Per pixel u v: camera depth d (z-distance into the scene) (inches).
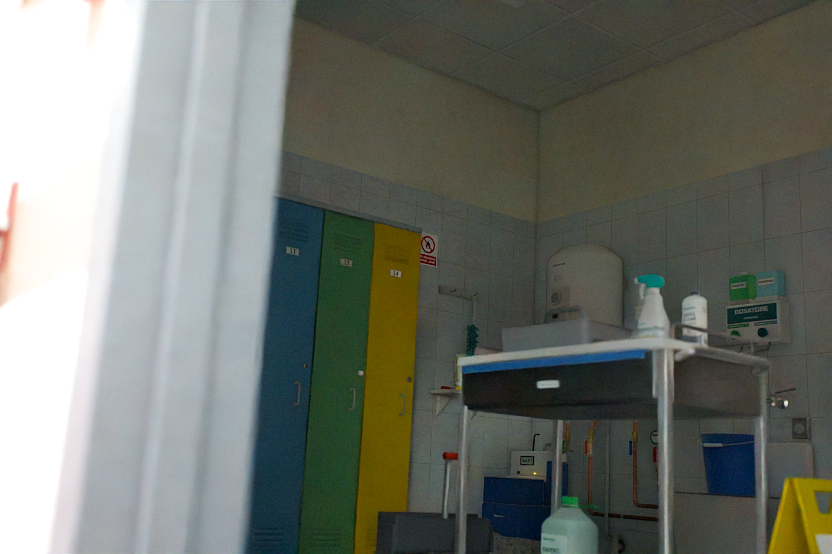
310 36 197.59
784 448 164.89
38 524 37.31
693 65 200.34
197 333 35.52
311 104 195.22
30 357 43.11
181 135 36.89
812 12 178.56
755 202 181.44
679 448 185.86
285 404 158.96
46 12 54.67
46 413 39.22
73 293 39.06
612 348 96.55
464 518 113.15
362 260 173.44
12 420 43.81
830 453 160.24
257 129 39.12
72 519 32.43
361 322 171.28
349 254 171.79
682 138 199.28
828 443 160.84
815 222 170.21
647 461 191.75
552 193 229.90
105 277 34.26
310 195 191.69
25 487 39.87
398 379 174.68
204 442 35.64
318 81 197.20
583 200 220.58
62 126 46.31
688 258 192.30
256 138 39.02
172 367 34.70
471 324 212.45
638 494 192.15
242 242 37.90
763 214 179.49
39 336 42.44
